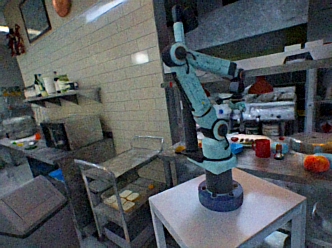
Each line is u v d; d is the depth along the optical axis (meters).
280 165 0.980
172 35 3.475
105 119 2.072
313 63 0.837
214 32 3.019
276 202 0.666
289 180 0.890
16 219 1.141
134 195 1.533
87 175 1.372
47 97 2.230
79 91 1.778
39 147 2.103
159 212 0.704
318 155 0.871
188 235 0.577
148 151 1.649
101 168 1.137
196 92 0.582
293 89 3.238
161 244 0.831
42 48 2.495
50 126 1.826
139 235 1.419
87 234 1.910
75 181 1.734
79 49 2.008
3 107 4.565
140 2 1.394
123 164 1.438
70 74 2.252
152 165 1.811
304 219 0.685
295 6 2.356
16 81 4.753
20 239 1.145
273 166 0.980
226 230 0.575
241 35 2.801
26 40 2.719
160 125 1.608
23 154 2.144
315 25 2.525
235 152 1.178
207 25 3.054
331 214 0.956
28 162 2.115
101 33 1.735
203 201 0.691
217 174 0.660
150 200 0.782
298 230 0.692
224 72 0.624
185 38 3.340
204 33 3.117
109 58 1.763
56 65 2.394
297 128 3.342
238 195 0.662
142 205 1.422
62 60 2.275
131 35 1.530
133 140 1.880
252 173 0.989
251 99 3.475
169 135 1.580
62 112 2.655
